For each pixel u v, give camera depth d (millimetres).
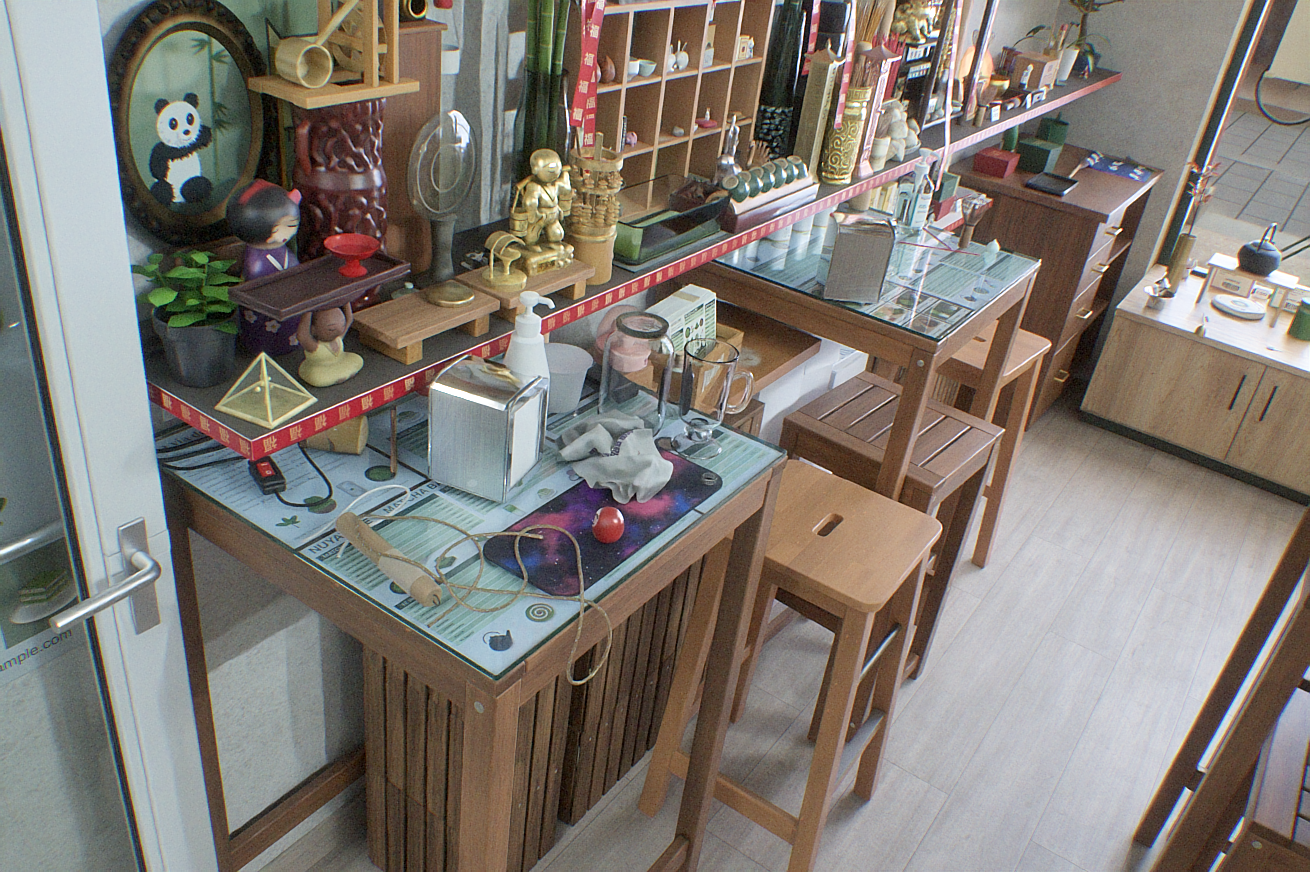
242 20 1241
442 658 1096
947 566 2522
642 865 2135
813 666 2702
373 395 1237
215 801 1663
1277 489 3765
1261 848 1453
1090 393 3967
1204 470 3866
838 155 2141
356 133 1229
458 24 1528
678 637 2276
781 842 2225
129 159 1155
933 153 2326
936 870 2211
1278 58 3800
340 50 1246
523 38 1651
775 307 2093
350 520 1200
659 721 2375
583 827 2196
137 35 1106
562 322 1501
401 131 1403
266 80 1197
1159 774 2523
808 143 2090
